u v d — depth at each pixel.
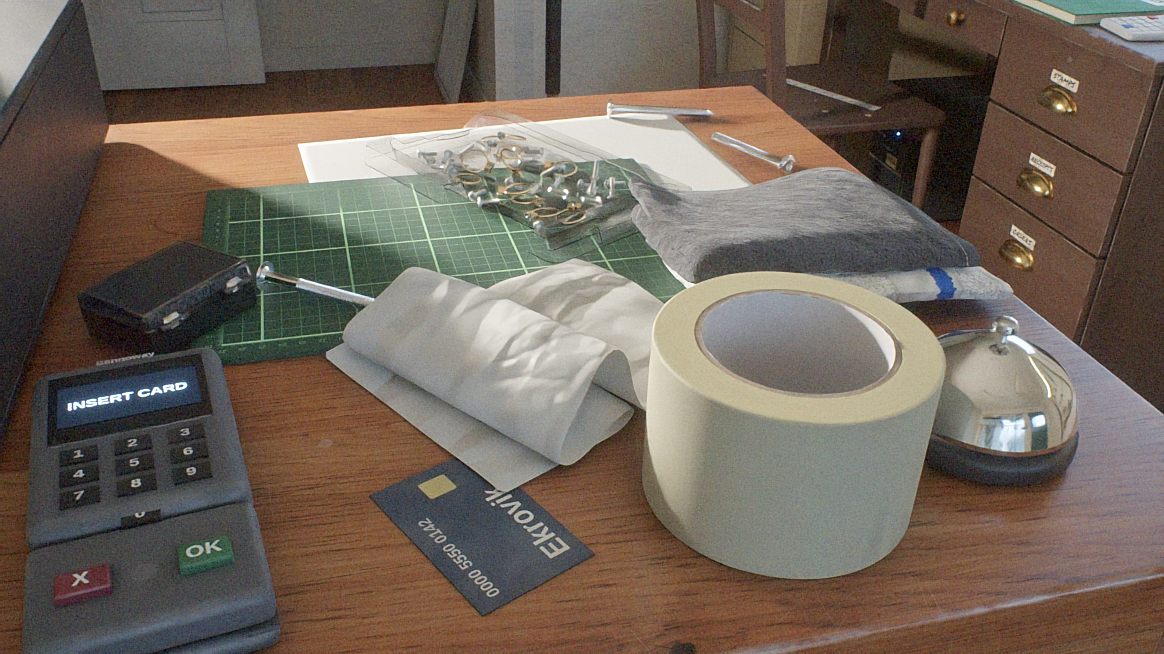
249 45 3.657
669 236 0.585
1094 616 0.421
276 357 0.534
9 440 0.473
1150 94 1.703
